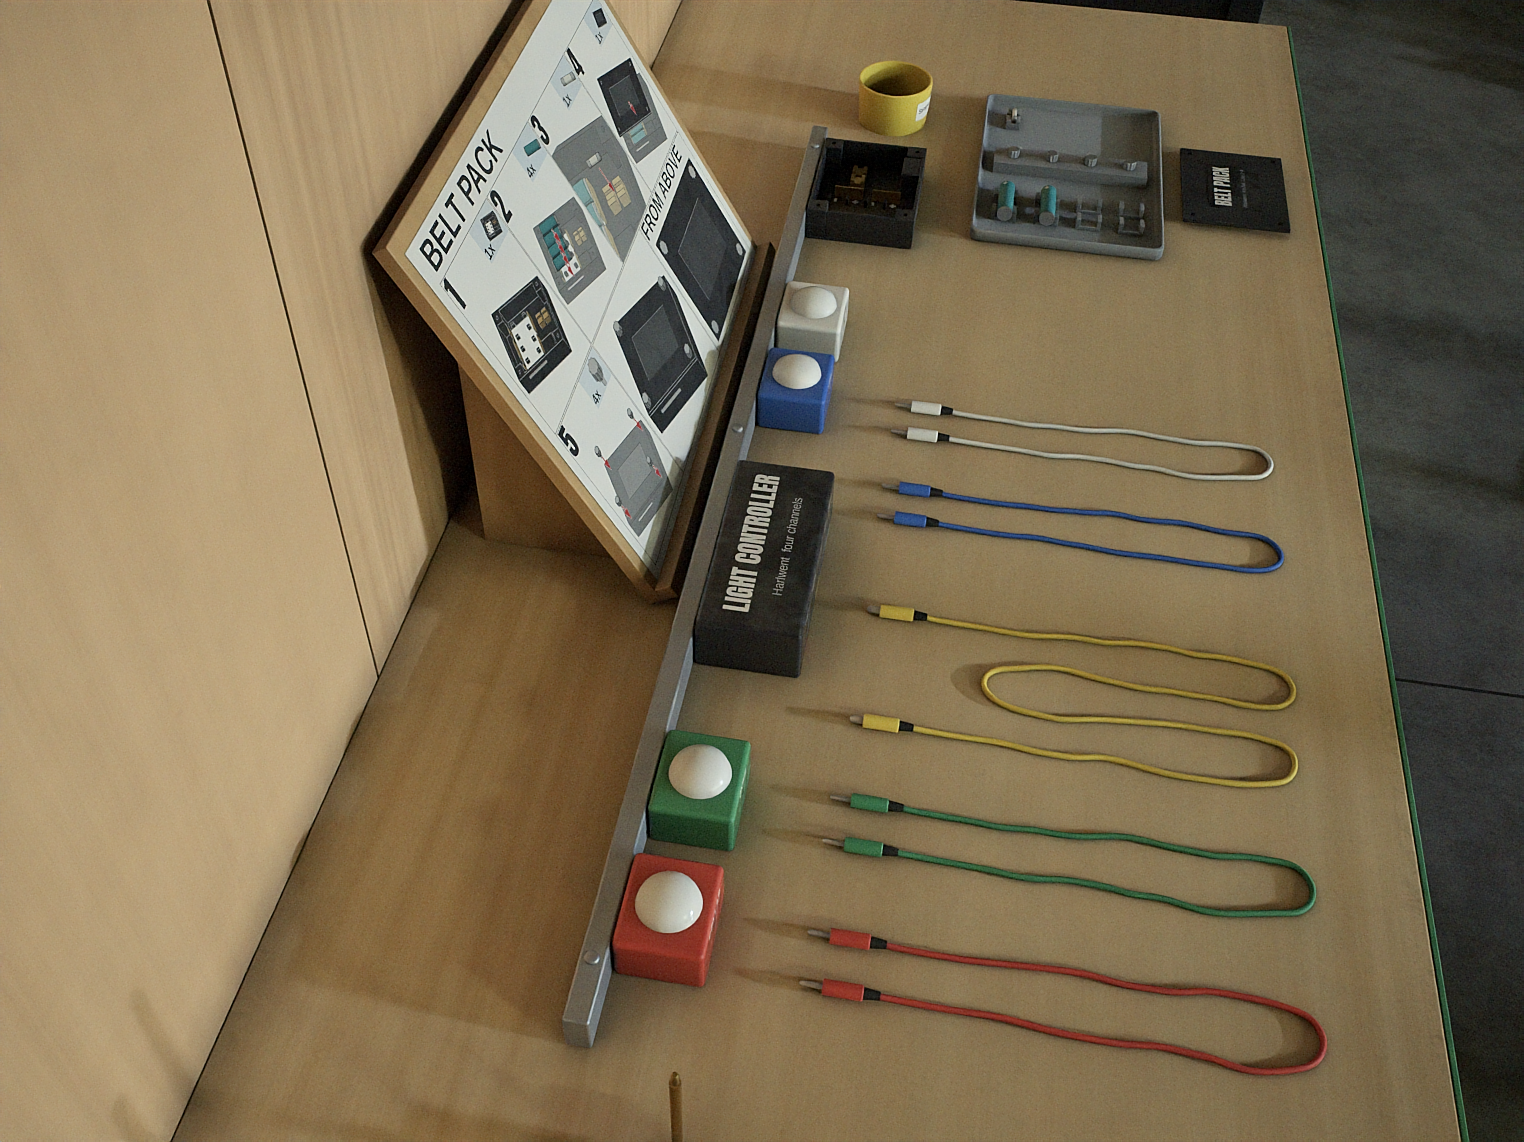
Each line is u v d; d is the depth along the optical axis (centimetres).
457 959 89.5
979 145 154.4
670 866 90.0
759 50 167.4
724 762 94.5
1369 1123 83.6
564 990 88.2
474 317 96.5
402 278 91.8
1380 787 99.4
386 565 103.0
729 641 103.1
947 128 156.6
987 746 101.2
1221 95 162.4
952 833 96.3
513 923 91.2
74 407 63.0
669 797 93.5
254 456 80.5
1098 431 123.3
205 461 75.1
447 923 91.2
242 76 73.5
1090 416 125.0
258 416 80.3
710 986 88.6
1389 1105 84.3
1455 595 230.0
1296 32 355.9
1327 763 100.7
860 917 92.0
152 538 71.0
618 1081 84.5
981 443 121.8
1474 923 190.5
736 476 112.4
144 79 64.9
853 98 160.5
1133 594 111.1
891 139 154.9
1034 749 100.6
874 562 112.9
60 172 59.8
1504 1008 182.5
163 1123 80.6
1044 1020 87.5
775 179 149.2
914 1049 86.1
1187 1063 85.8
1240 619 109.6
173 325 70.2
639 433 111.5
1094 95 161.9
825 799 97.9
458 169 98.8
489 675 104.6
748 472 112.7
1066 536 115.2
